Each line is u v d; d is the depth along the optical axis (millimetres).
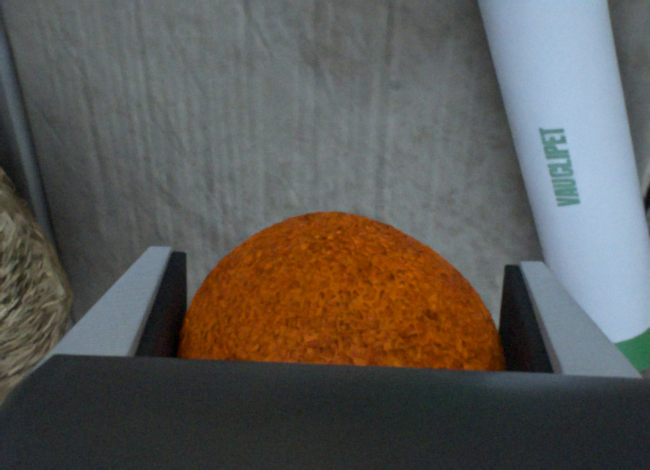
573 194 189
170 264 157
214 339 142
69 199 286
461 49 202
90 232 291
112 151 265
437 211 232
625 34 187
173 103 245
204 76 235
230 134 244
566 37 171
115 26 237
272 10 215
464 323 141
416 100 215
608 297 203
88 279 307
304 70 222
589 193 189
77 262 304
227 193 257
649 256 204
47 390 52
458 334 140
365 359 134
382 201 237
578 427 50
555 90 177
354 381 54
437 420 50
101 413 50
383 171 231
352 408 51
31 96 264
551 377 57
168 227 276
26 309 264
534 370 134
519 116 184
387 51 210
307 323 136
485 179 221
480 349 143
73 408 50
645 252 202
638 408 52
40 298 268
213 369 56
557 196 191
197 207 266
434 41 204
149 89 245
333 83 221
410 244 146
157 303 146
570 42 172
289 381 54
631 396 54
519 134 187
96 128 262
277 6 214
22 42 253
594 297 203
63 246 301
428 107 215
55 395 52
